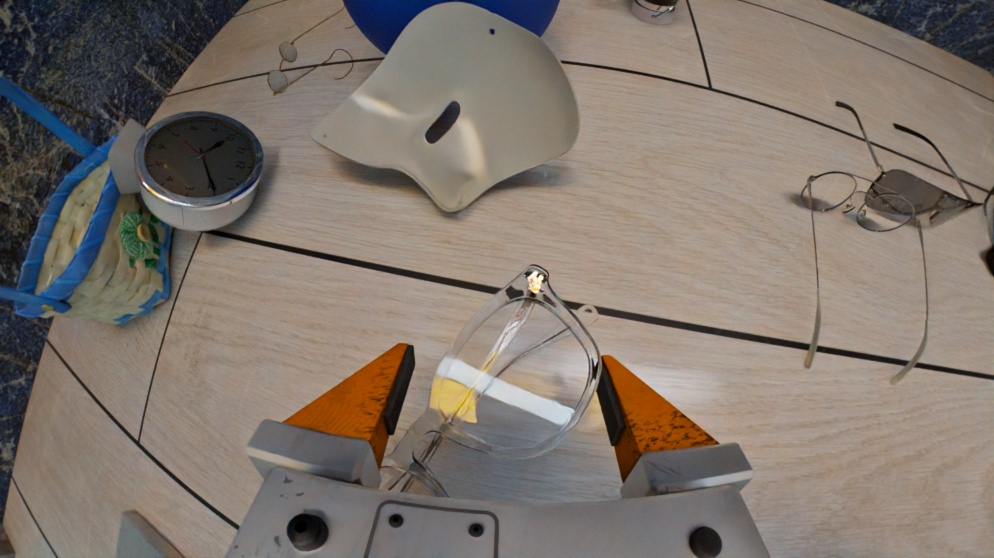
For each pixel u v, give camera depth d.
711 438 0.075
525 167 0.219
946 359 0.148
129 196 0.213
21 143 0.226
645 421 0.083
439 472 0.191
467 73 0.216
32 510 0.200
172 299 0.266
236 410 0.219
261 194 0.288
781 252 0.205
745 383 0.182
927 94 0.234
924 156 0.208
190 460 0.208
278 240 0.266
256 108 0.343
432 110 0.238
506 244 0.236
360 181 0.273
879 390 0.157
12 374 0.239
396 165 0.230
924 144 0.213
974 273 0.161
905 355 0.159
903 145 0.216
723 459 0.066
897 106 0.234
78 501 0.201
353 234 0.256
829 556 0.127
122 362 0.251
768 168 0.229
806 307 0.189
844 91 0.248
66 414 0.241
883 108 0.235
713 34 0.293
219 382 0.229
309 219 0.267
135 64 0.353
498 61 0.203
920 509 0.118
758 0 0.316
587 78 0.282
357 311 0.234
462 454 0.193
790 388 0.174
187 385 0.232
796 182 0.221
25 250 0.254
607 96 0.271
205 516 0.191
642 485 0.066
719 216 0.222
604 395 0.100
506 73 0.207
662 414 0.085
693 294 0.207
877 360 0.164
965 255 0.168
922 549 0.108
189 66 0.453
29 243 0.259
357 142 0.233
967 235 0.173
